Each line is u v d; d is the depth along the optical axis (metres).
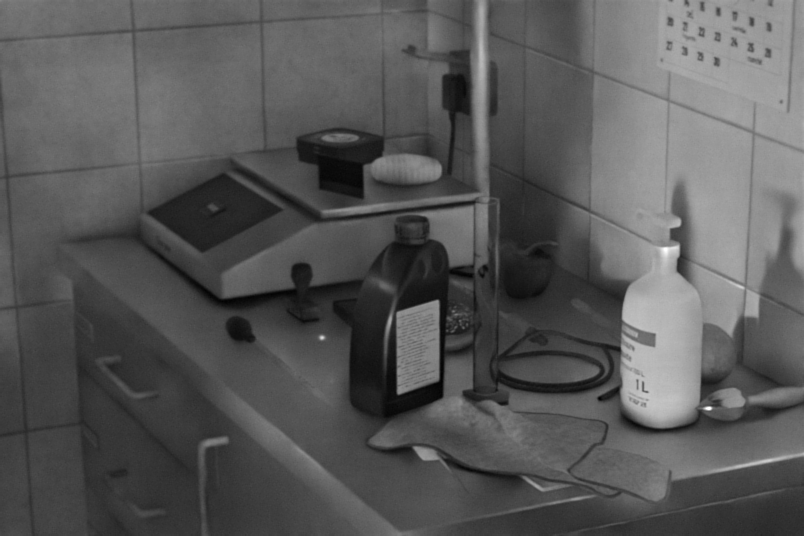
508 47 3.235
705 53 2.765
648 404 2.564
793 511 2.533
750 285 2.768
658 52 2.863
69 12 3.170
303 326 2.903
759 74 2.667
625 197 3.006
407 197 3.081
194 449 2.885
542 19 3.131
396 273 2.552
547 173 3.191
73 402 3.367
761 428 2.586
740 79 2.705
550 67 3.133
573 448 2.456
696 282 2.880
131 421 3.114
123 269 3.125
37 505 3.393
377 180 3.166
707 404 2.578
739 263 2.782
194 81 3.298
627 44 2.936
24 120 3.188
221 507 2.826
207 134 3.335
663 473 2.429
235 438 2.736
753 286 2.762
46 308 3.297
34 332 3.300
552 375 2.744
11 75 3.157
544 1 3.117
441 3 3.405
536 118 3.194
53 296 3.296
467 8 3.331
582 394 2.681
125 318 2.992
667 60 2.846
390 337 2.551
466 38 3.350
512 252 3.010
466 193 3.110
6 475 3.351
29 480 3.373
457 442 2.480
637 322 2.543
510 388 2.695
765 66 2.653
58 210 3.257
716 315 2.849
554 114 3.144
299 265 2.912
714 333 2.699
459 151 3.433
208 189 3.232
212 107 3.325
